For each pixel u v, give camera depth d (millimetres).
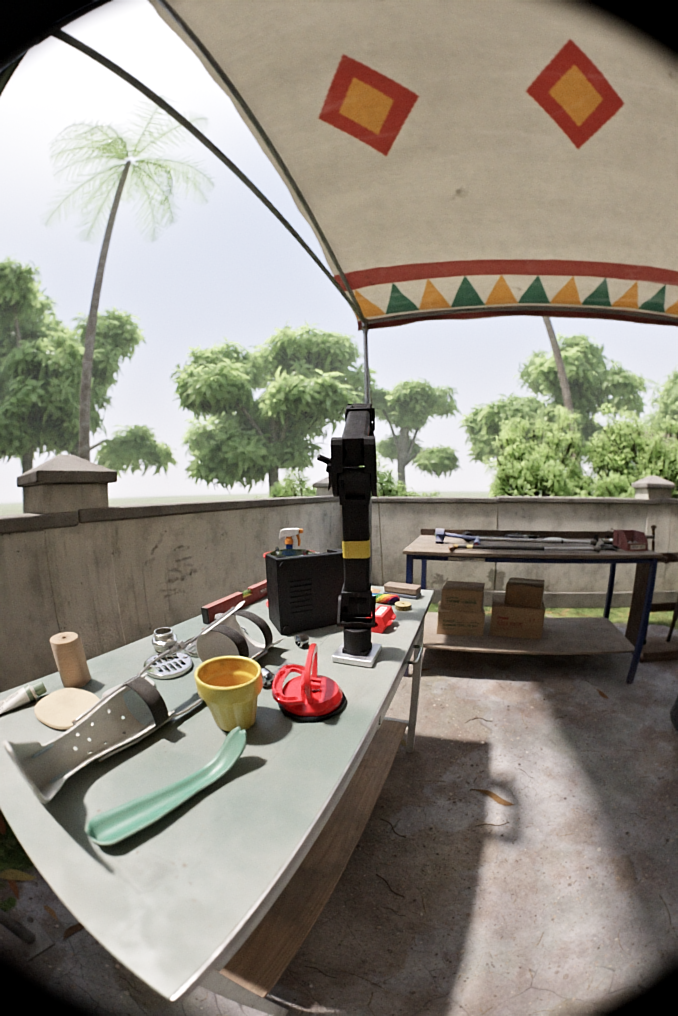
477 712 1422
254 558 2107
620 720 1070
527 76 423
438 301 2222
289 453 14557
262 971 208
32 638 790
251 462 12871
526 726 1238
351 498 656
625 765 790
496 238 1480
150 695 386
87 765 280
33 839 131
